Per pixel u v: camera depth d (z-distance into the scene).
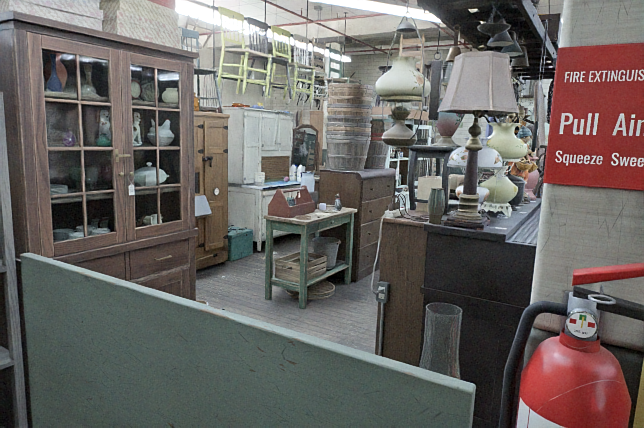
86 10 2.032
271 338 0.613
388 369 0.528
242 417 0.659
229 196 5.817
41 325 0.922
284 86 5.696
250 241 5.547
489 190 2.405
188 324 0.695
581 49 0.527
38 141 1.874
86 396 0.867
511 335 2.022
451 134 2.836
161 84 2.644
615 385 0.467
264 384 0.629
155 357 0.746
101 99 2.139
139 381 0.776
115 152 2.174
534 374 0.503
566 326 0.481
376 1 4.580
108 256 2.207
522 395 0.517
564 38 0.539
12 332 1.880
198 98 4.852
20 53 1.780
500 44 2.168
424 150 2.656
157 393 0.754
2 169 1.781
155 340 0.740
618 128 0.518
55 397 0.928
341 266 4.507
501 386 2.071
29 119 1.835
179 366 0.717
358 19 7.559
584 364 0.472
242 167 5.641
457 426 0.493
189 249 2.650
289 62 5.610
